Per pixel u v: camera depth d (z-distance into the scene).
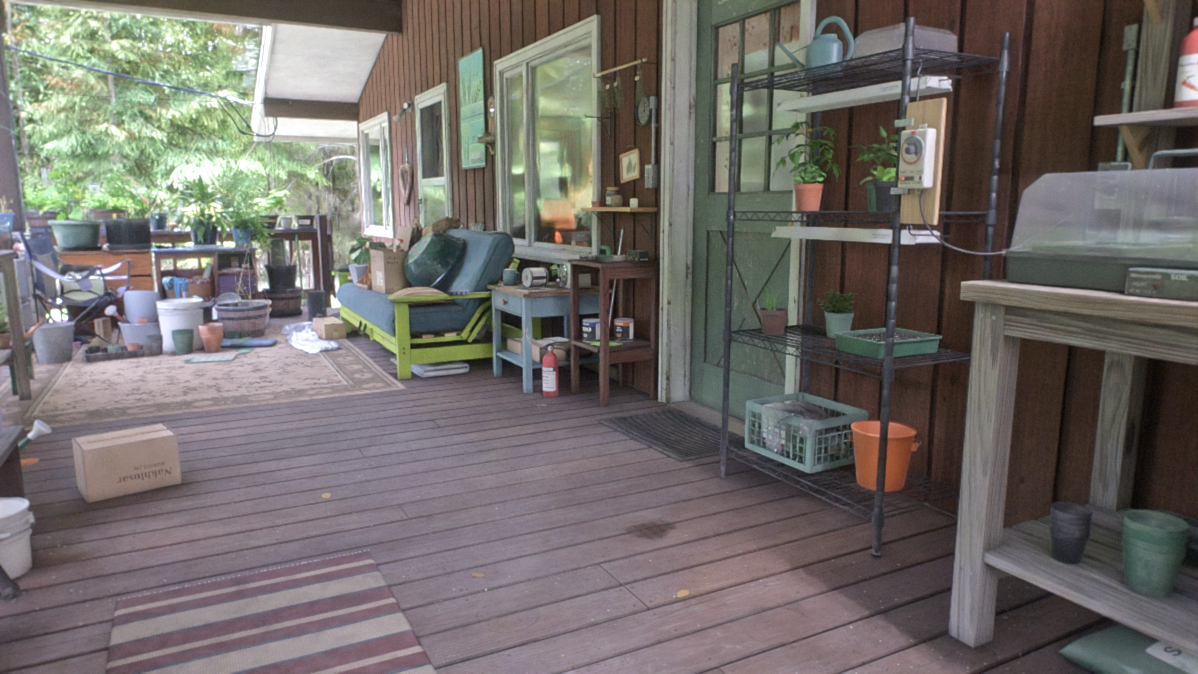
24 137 18.704
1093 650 1.730
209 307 6.028
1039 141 2.232
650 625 1.939
